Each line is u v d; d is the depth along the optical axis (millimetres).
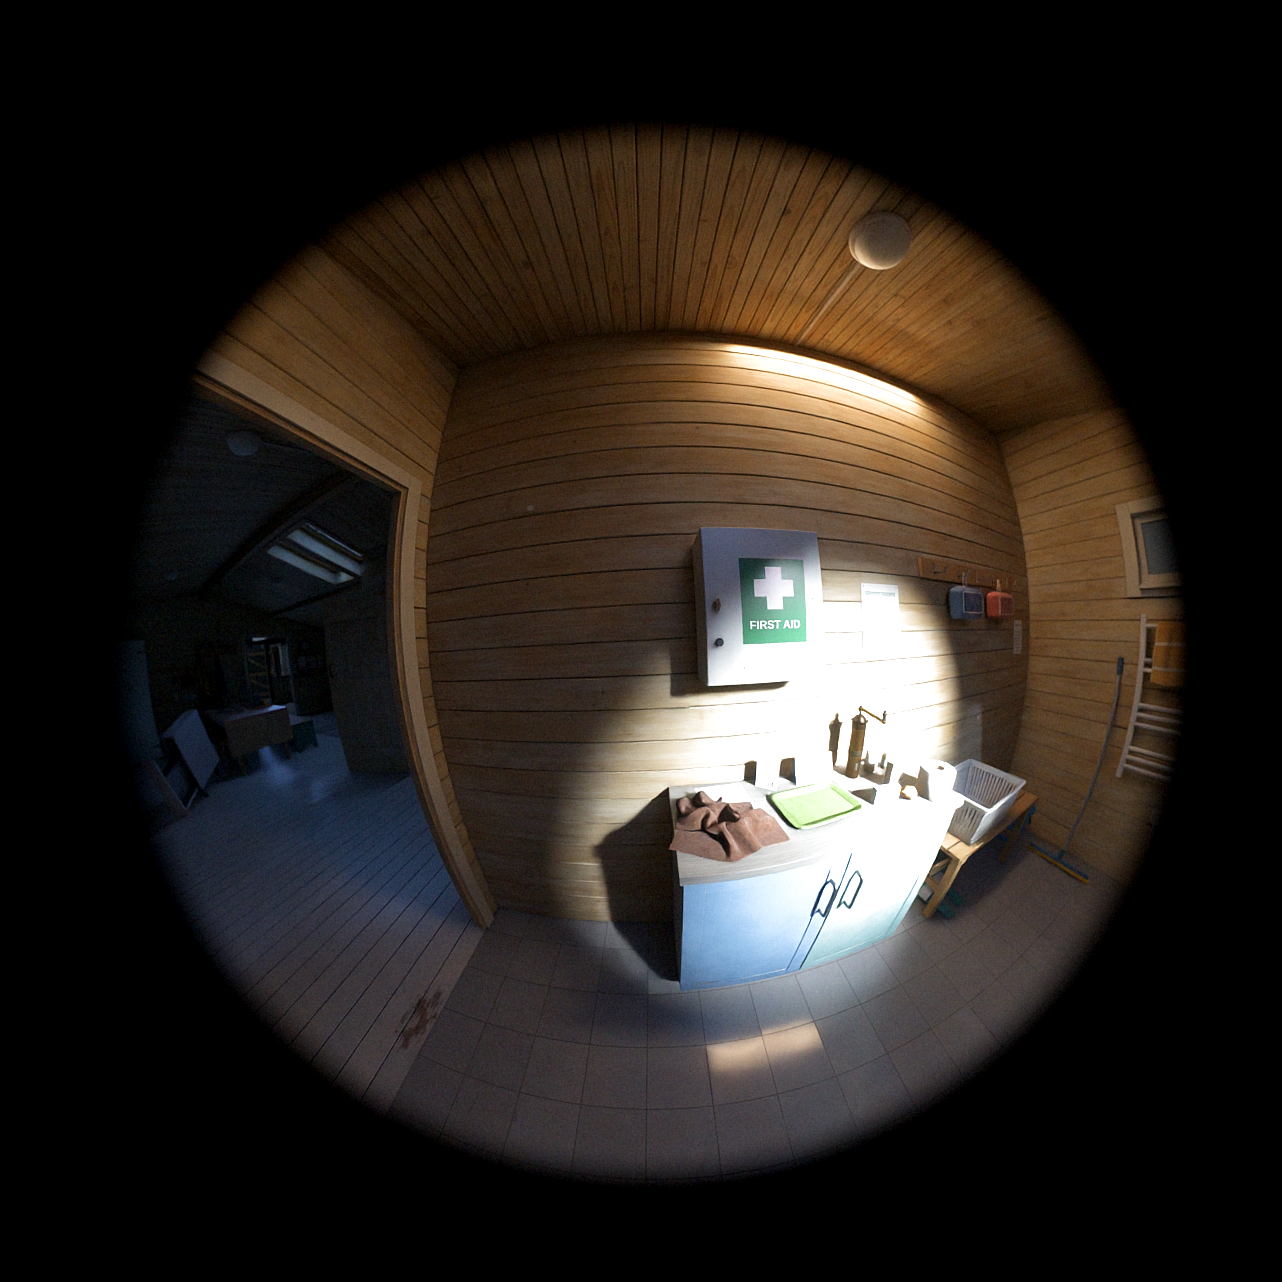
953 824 609
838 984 446
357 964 362
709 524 763
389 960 453
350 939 447
